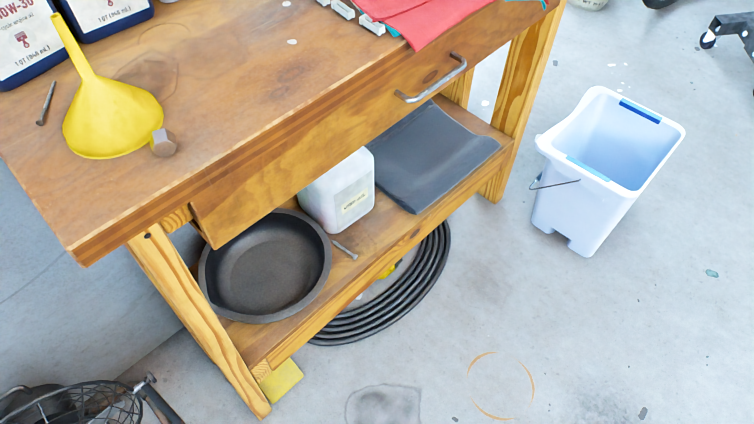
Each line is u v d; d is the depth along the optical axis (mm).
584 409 1226
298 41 647
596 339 1334
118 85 527
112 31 649
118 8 635
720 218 1567
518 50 1193
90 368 1185
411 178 1264
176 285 682
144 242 593
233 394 1253
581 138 1524
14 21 554
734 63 2029
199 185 531
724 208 1590
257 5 696
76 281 1003
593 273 1454
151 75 606
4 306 915
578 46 2100
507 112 1332
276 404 1238
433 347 1322
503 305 1394
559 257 1487
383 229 1190
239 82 598
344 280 1108
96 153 521
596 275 1450
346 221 1165
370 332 1332
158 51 635
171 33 658
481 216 1578
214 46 641
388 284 1434
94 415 1159
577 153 1579
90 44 645
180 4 698
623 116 1422
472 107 1883
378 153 1312
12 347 982
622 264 1471
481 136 1340
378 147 1322
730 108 1869
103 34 643
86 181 507
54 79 603
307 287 1093
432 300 1404
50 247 913
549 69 2012
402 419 1215
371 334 1332
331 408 1232
